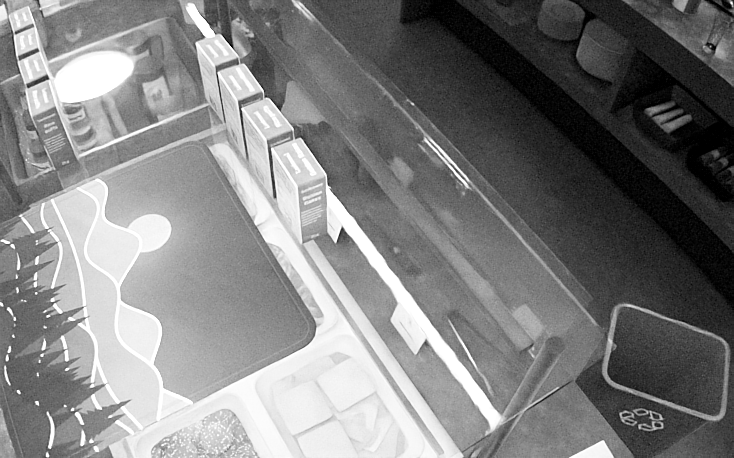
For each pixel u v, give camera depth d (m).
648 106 2.420
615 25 2.124
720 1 2.144
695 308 2.427
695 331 1.769
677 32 1.955
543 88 2.941
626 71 2.189
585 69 2.477
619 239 2.599
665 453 2.062
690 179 2.194
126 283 0.698
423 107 2.972
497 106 3.023
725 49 1.937
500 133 2.910
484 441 1.096
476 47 3.248
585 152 2.888
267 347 0.667
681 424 1.706
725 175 2.167
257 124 0.715
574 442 1.105
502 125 2.944
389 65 3.145
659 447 1.878
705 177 2.155
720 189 2.117
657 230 2.649
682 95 2.495
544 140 2.910
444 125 2.909
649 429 1.801
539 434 1.110
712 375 1.769
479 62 3.224
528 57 2.628
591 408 1.146
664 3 2.069
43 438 0.582
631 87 2.307
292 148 0.696
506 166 2.786
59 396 0.610
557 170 2.802
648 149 2.268
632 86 2.305
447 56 3.231
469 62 3.216
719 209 2.121
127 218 0.751
